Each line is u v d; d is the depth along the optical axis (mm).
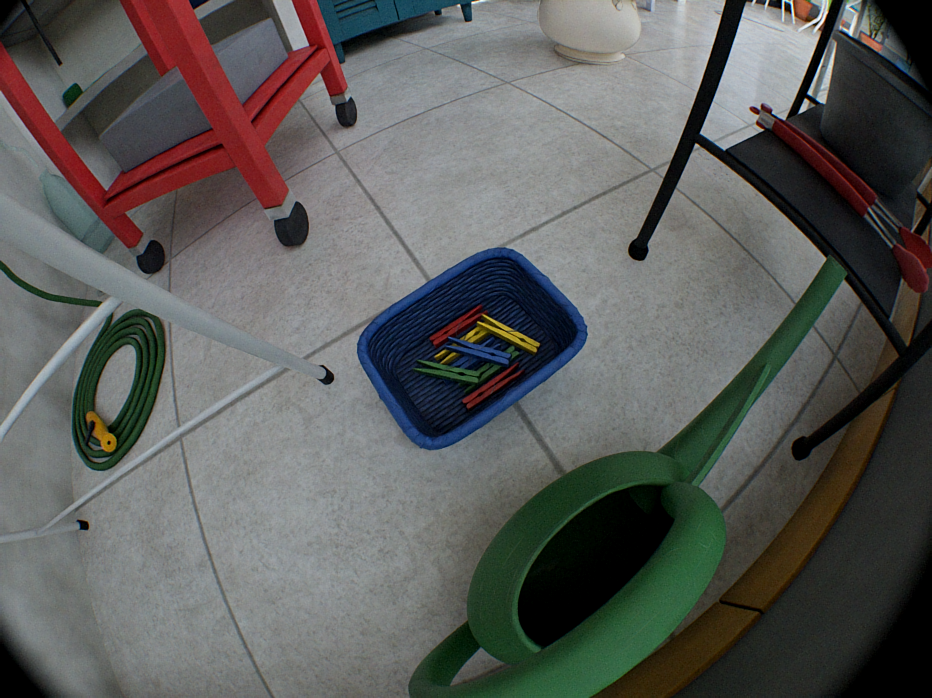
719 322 396
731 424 190
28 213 63
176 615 315
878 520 120
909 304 263
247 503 389
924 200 187
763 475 297
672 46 841
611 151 577
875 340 313
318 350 476
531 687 80
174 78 400
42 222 71
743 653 144
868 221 181
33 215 66
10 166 418
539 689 78
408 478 380
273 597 328
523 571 166
